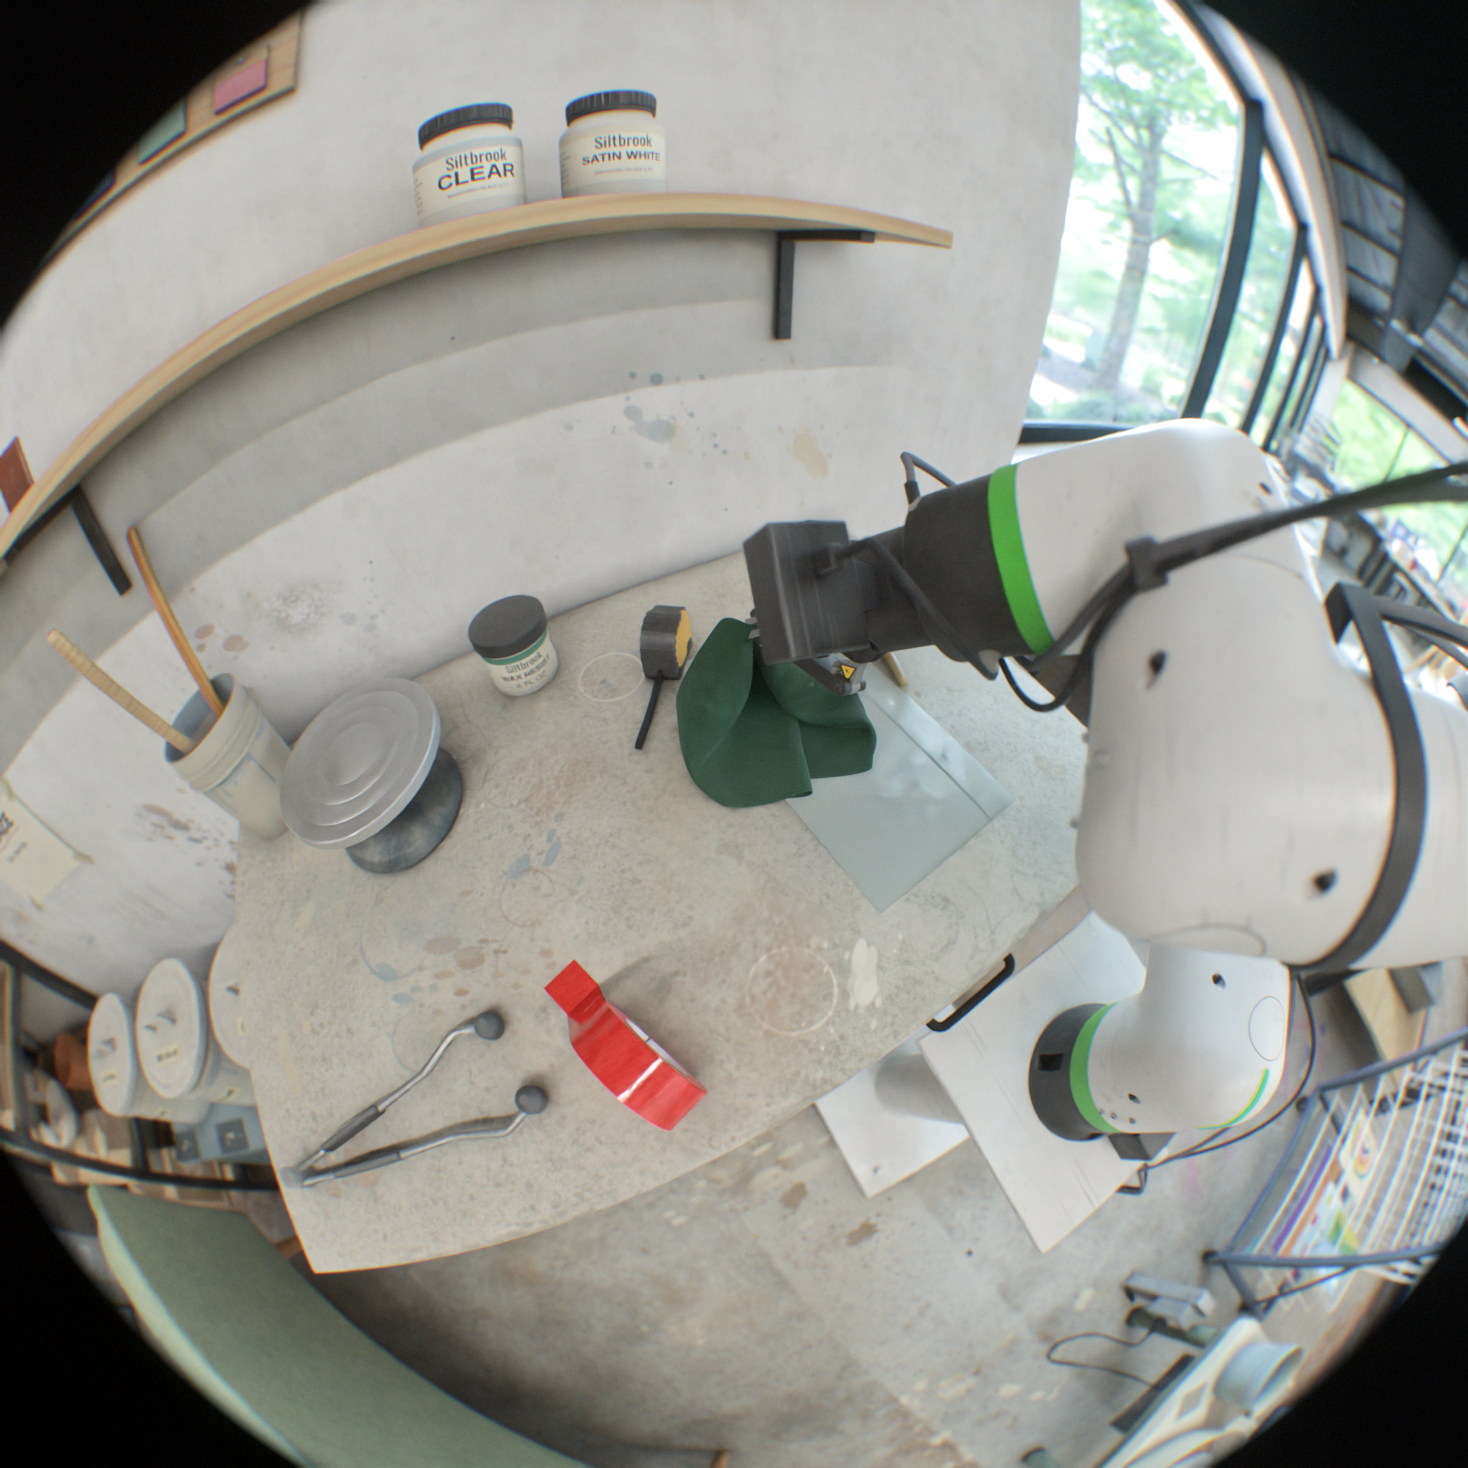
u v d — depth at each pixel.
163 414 0.169
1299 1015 0.874
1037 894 0.395
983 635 0.232
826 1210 0.789
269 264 0.154
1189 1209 0.609
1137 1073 0.256
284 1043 0.273
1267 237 7.245
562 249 0.309
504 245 0.245
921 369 0.618
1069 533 0.173
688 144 0.263
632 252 0.343
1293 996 0.211
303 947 0.334
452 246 0.181
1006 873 0.409
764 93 0.229
